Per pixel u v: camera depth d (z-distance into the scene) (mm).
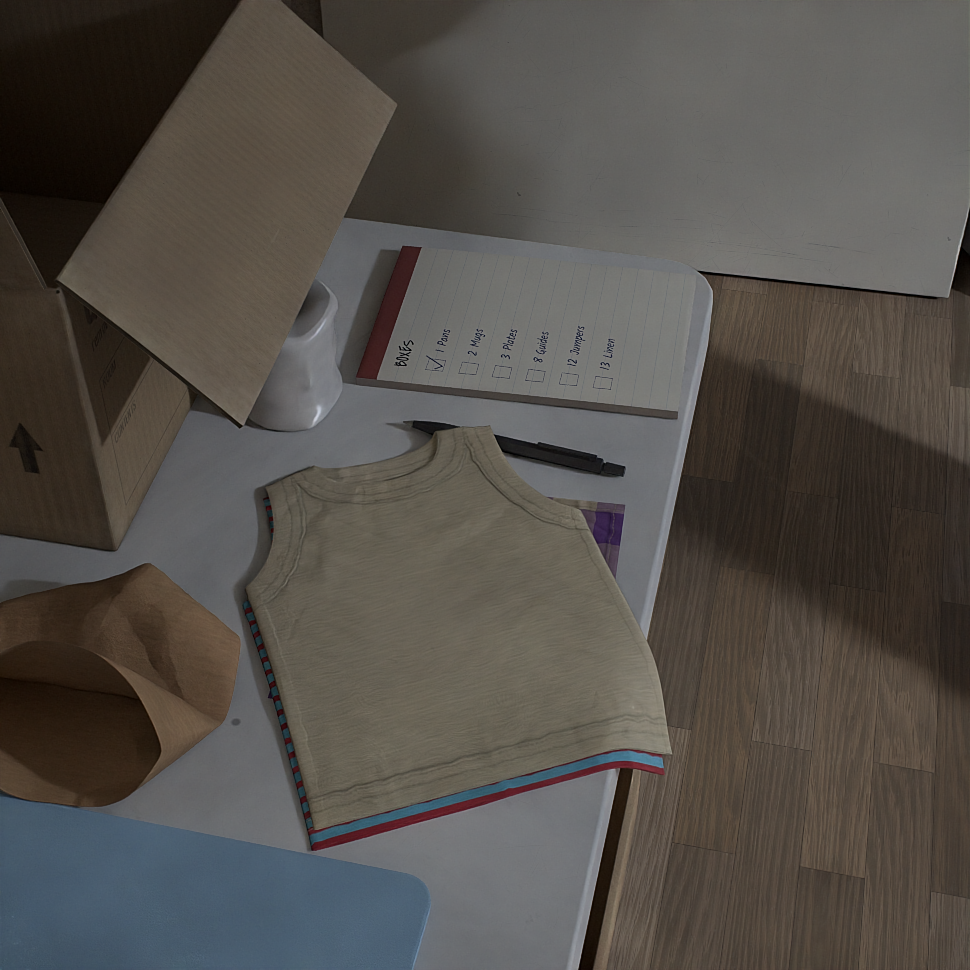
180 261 907
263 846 820
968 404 2192
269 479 1019
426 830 831
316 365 1032
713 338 2297
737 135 2230
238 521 992
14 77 1171
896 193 2244
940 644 1889
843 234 2304
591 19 2156
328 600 938
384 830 830
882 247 2306
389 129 2330
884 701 1830
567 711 879
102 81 1157
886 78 2133
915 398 2202
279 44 1061
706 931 1623
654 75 2193
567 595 939
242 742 872
